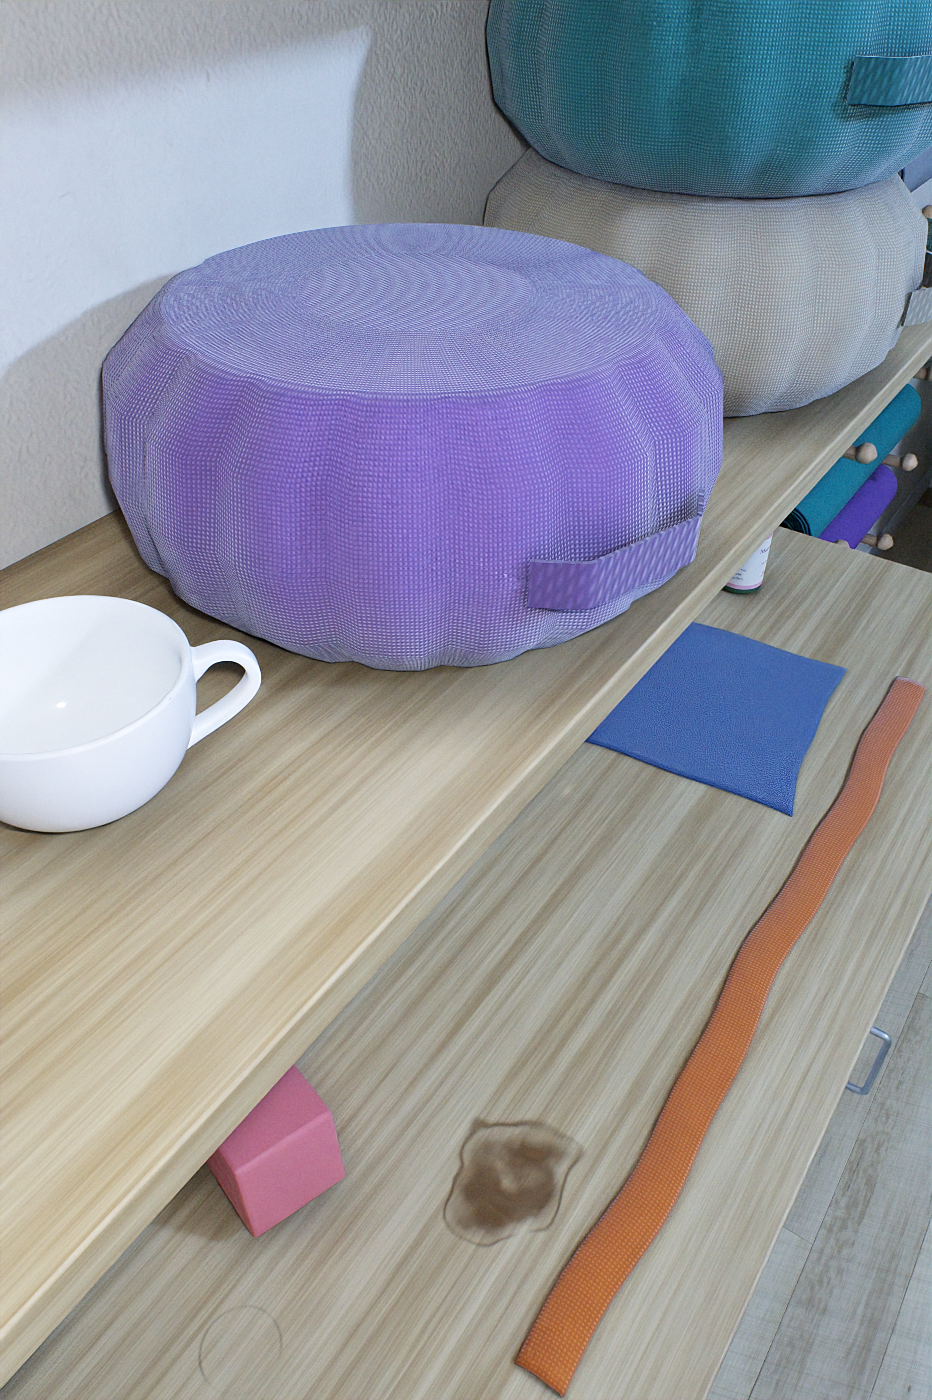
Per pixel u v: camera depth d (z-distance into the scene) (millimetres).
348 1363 720
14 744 485
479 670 555
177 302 543
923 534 3349
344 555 471
